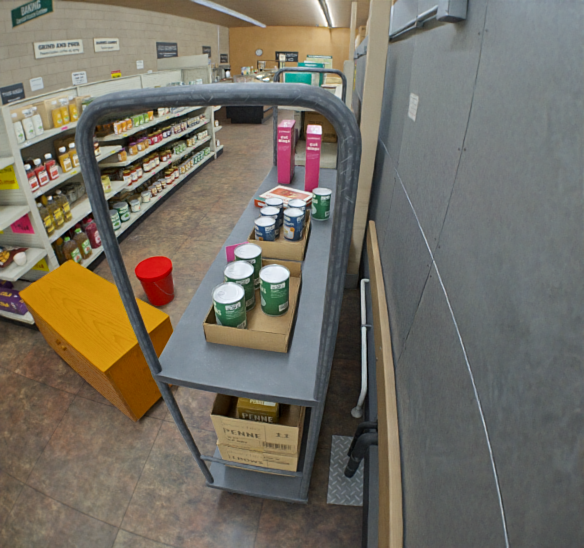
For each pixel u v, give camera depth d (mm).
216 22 9833
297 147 2515
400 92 1432
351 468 1303
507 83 448
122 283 529
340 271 451
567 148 311
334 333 526
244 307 755
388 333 1291
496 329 479
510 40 415
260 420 1020
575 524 207
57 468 1272
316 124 2624
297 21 10042
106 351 1314
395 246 1397
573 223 307
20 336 1963
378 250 1805
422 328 893
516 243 441
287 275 799
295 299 855
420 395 820
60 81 4441
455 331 654
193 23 8680
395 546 658
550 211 354
